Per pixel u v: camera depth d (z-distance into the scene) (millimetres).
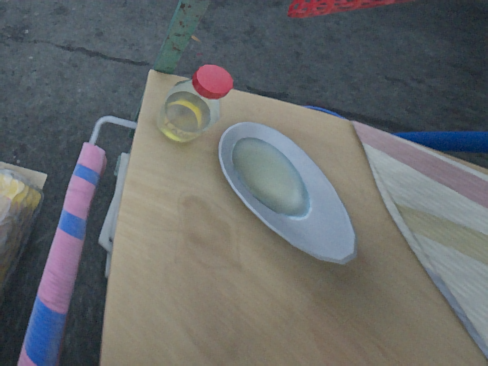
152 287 271
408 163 345
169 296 270
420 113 1148
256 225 297
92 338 772
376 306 289
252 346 268
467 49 1363
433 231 316
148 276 274
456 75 1271
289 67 1238
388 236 312
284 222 291
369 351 278
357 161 343
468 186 343
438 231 317
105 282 800
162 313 267
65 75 1173
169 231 288
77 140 996
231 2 1516
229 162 317
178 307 269
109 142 995
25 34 1319
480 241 320
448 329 293
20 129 1017
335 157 342
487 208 336
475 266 310
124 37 1323
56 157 957
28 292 795
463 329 295
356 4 128
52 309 316
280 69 1229
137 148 333
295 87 1171
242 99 381
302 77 1206
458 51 1352
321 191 307
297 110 374
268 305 276
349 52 1310
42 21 1379
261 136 337
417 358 283
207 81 239
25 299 792
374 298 291
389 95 1181
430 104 1176
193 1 275
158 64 393
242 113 367
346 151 348
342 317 282
